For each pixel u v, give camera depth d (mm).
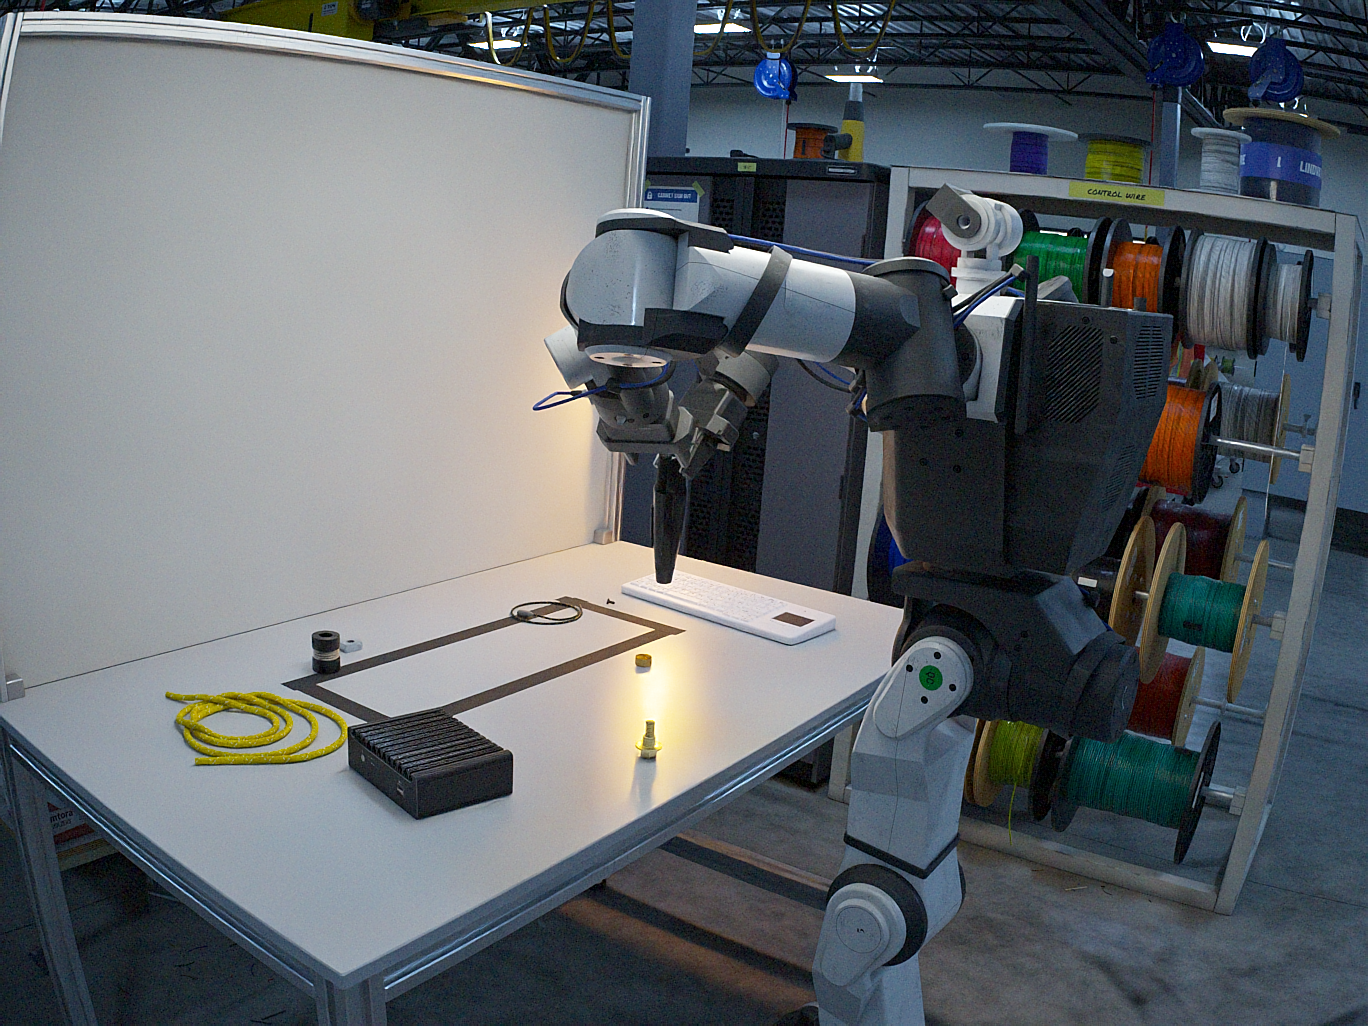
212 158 1536
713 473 3390
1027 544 1228
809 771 3190
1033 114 13762
